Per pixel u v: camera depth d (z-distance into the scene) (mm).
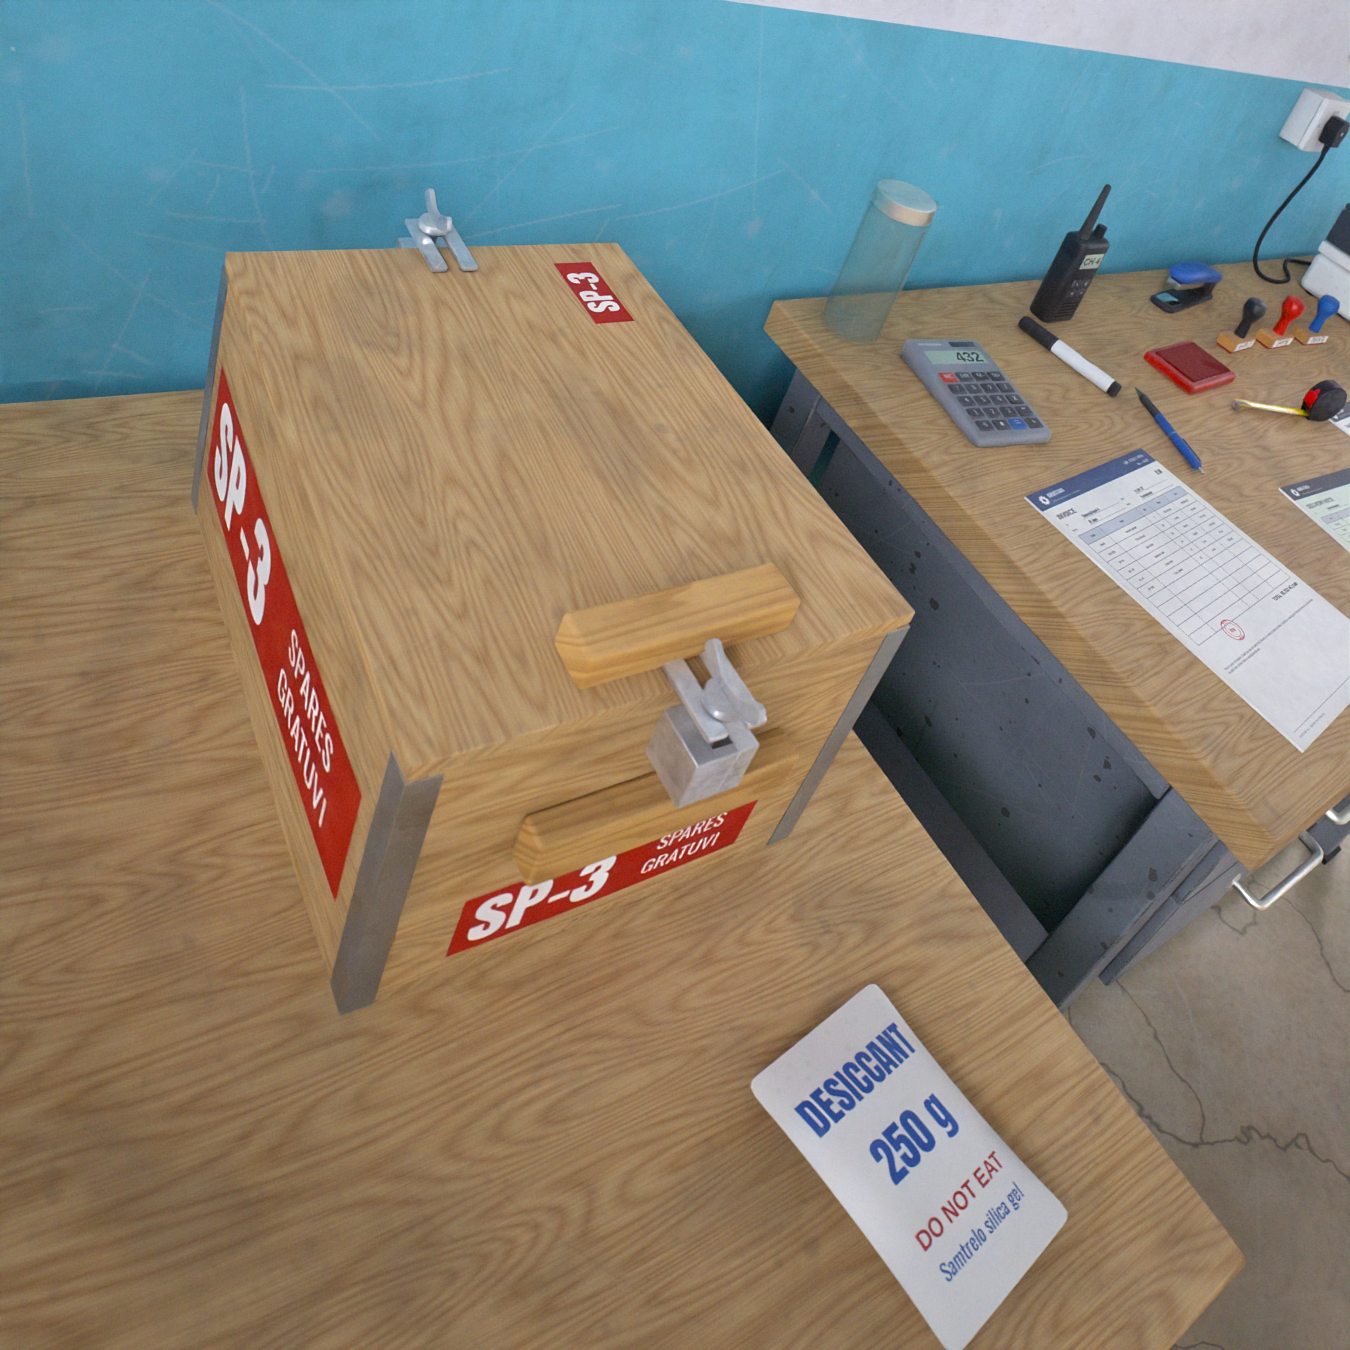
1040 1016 601
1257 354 1442
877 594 588
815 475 1425
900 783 1528
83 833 524
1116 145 1411
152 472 752
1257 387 1351
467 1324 396
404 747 421
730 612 514
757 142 1064
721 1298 432
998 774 1001
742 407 701
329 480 533
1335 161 1816
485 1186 446
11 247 729
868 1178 478
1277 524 1079
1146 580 928
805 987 580
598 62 919
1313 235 1923
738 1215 466
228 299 658
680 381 705
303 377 591
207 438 703
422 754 421
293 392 579
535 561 532
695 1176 476
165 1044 454
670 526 584
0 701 569
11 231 724
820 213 1166
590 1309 414
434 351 650
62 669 600
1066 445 1089
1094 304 1415
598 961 559
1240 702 827
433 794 431
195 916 510
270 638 576
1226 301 1575
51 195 728
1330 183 1850
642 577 545
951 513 959
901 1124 503
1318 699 853
